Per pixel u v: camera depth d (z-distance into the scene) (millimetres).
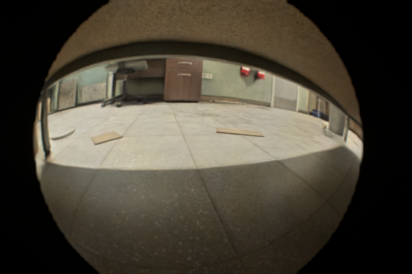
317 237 83
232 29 156
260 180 241
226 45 240
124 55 214
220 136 481
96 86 1861
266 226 138
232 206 180
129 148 342
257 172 268
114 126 540
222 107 1394
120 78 1735
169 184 222
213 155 337
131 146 355
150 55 229
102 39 140
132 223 135
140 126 552
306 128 826
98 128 505
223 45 242
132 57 224
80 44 109
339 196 137
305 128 818
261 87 2433
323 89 345
